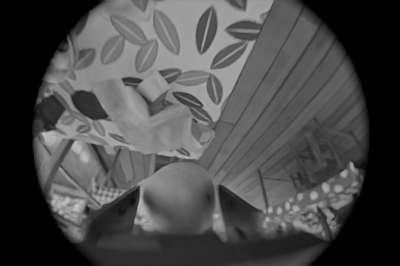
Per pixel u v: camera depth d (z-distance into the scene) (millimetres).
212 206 126
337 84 1091
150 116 360
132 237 52
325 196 1099
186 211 103
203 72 335
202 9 240
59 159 1074
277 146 1769
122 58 308
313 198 1206
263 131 1566
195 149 490
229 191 110
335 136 1607
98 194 1185
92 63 313
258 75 1091
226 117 1425
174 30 268
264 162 2081
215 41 283
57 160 1048
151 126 400
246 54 301
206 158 2005
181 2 231
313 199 1204
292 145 1749
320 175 1398
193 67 326
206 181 126
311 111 1333
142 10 238
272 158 1979
